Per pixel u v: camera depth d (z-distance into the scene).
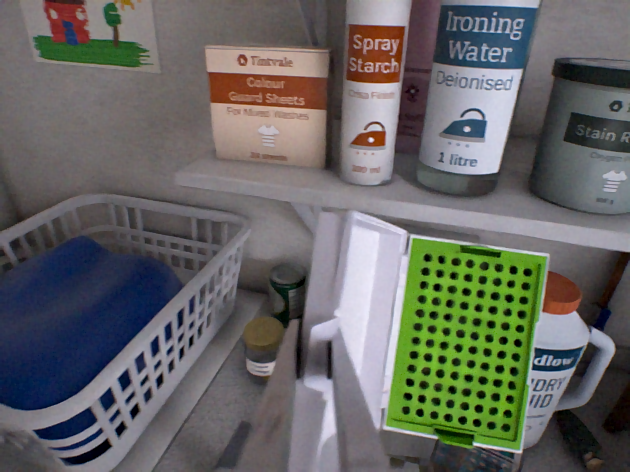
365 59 0.349
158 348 0.661
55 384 0.519
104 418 0.469
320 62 0.395
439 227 0.699
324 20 0.589
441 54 0.344
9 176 0.958
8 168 0.946
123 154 0.823
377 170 0.400
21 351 0.510
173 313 0.541
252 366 0.651
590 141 0.334
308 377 0.165
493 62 0.323
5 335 0.527
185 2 0.638
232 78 0.422
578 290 0.464
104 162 0.848
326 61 0.393
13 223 1.017
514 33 0.313
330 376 0.164
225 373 0.692
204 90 0.702
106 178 0.869
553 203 0.380
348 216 0.172
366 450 0.097
